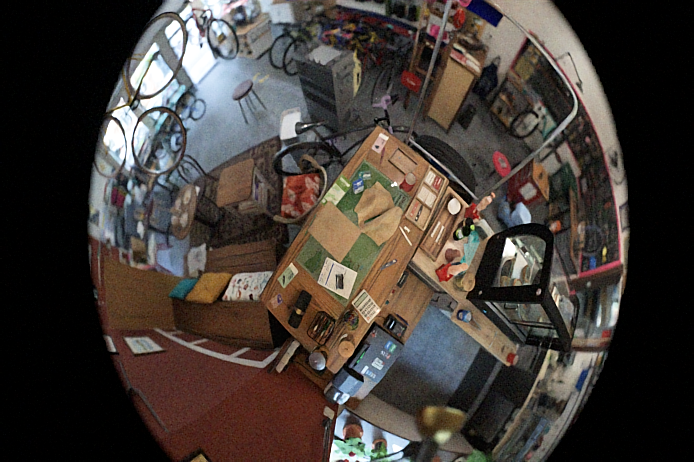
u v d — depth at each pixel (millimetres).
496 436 826
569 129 1154
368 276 1078
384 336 1134
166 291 1134
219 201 1464
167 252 1992
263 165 2292
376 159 1242
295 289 1057
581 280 935
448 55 1379
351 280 1072
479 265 1070
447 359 1764
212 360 778
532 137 2195
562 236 1462
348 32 1799
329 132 2397
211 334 1171
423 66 2829
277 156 1602
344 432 914
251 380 687
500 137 2496
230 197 1471
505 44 1379
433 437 210
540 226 565
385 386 1713
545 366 847
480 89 2541
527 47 996
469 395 1602
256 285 1345
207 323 1192
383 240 1117
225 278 1434
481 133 2478
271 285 1058
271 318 1291
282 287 1058
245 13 1887
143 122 1734
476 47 1498
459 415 218
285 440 478
